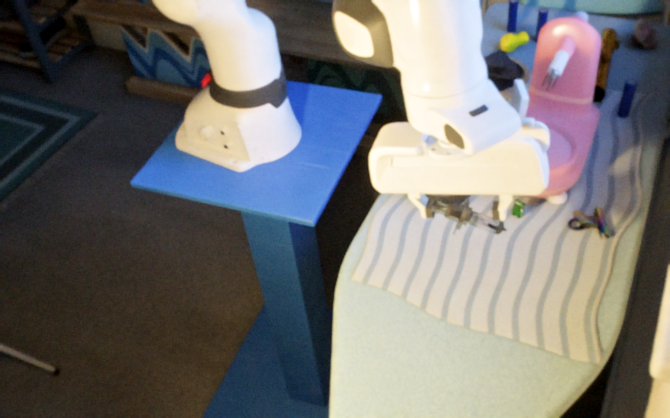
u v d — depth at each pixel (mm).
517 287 955
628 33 1351
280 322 1603
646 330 1247
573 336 893
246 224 1391
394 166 836
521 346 891
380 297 964
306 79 2798
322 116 1303
